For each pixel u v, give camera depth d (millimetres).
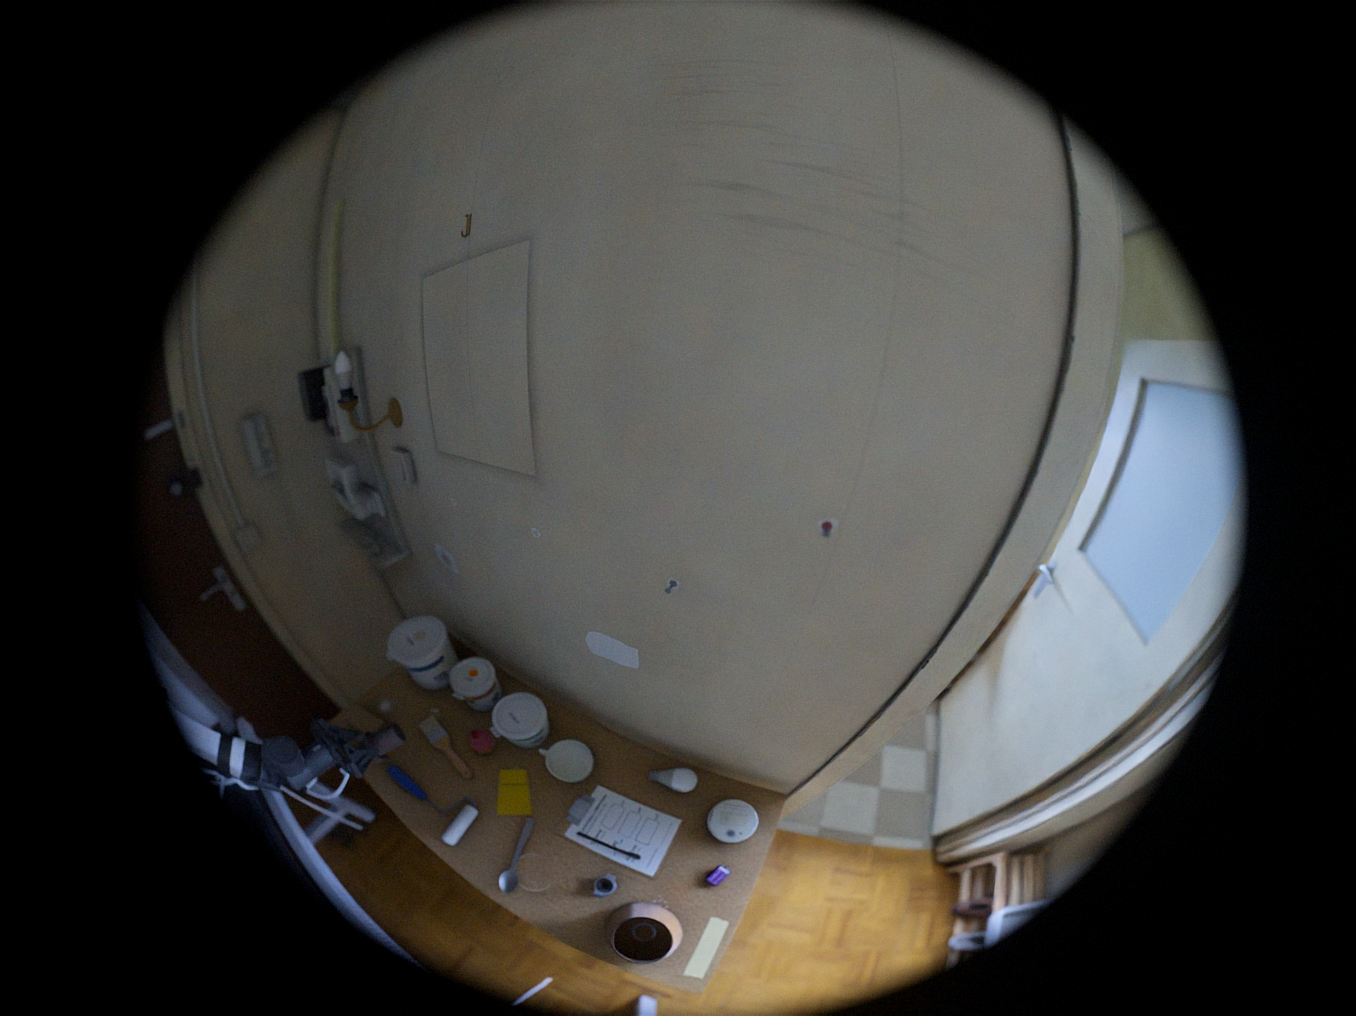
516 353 390
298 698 728
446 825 406
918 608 325
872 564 328
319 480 848
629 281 300
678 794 583
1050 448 200
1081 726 441
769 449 323
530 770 588
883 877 652
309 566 839
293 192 321
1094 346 145
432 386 489
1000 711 879
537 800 523
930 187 160
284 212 341
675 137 210
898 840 793
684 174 229
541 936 439
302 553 808
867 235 205
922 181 160
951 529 279
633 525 430
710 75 158
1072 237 117
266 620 647
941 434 252
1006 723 802
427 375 485
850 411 279
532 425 429
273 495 676
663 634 502
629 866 414
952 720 1201
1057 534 1181
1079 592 702
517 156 261
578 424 398
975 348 209
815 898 628
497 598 688
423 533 738
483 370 425
